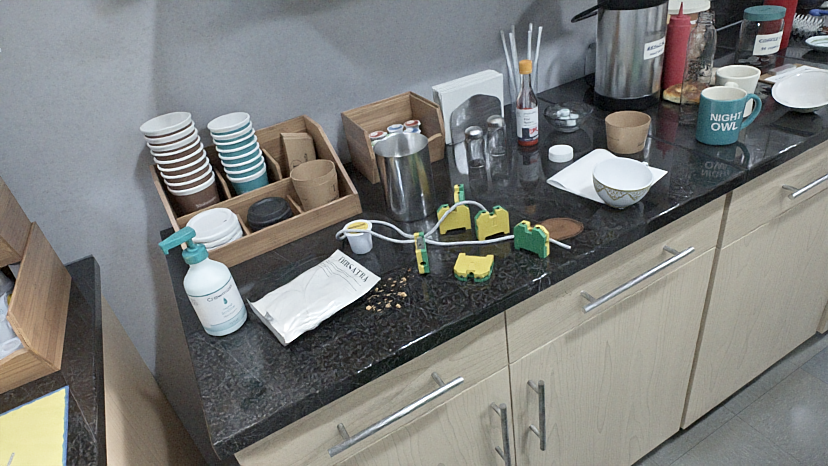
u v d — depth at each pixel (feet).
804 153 3.601
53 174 3.198
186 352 4.155
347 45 3.746
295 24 3.514
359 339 2.462
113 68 3.119
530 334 2.949
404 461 2.877
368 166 3.688
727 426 4.999
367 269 2.912
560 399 3.415
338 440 2.546
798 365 5.440
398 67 4.009
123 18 3.039
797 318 4.895
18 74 2.913
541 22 4.477
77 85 3.067
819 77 3.694
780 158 3.321
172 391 4.243
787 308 4.664
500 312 2.605
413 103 3.992
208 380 2.385
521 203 3.246
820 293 4.913
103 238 3.494
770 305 4.444
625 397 3.863
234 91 3.505
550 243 2.863
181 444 4.012
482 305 2.533
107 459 2.426
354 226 3.029
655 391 4.073
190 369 4.238
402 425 2.751
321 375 2.310
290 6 3.452
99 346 2.778
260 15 3.387
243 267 3.110
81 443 2.191
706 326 4.003
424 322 2.493
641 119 3.622
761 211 3.651
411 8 3.861
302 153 3.660
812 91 3.743
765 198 3.600
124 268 3.644
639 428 4.221
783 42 4.747
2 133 2.990
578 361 3.324
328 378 2.289
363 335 2.480
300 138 3.613
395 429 2.724
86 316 2.933
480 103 4.051
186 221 3.245
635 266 3.180
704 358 4.239
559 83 4.863
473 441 3.125
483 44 4.290
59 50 2.957
